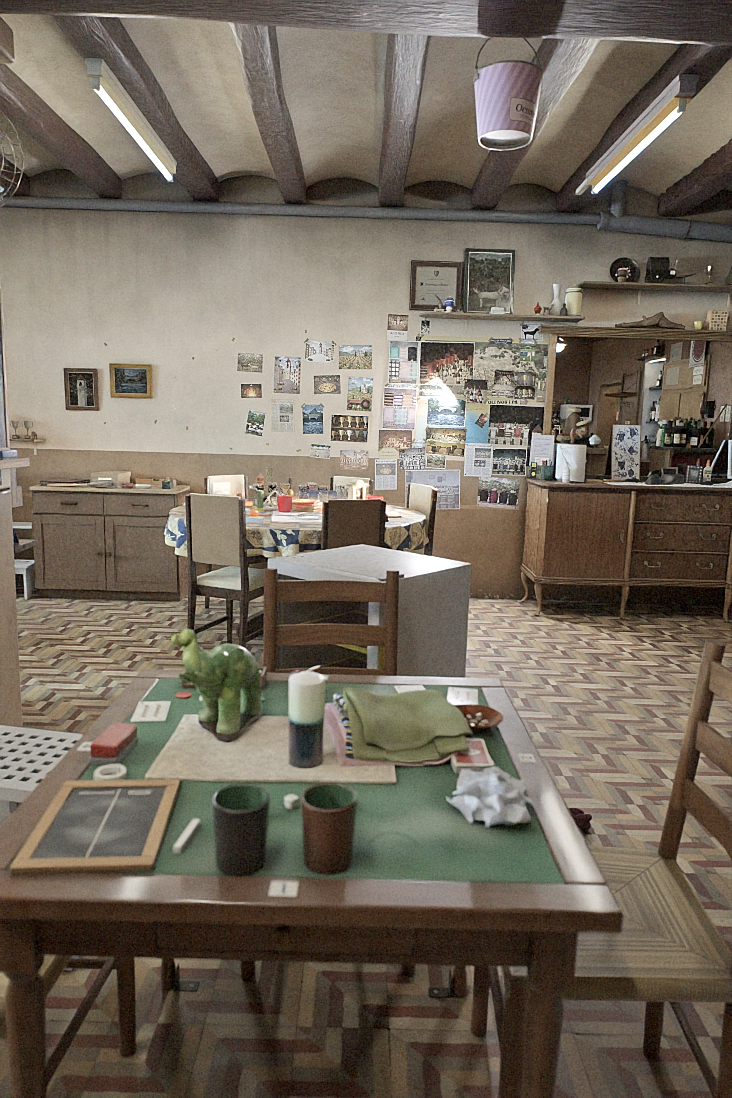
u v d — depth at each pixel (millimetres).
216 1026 1595
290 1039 1567
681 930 1262
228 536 3743
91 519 5097
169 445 5429
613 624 4981
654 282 5242
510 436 5418
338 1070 1495
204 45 3350
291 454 5440
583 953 1200
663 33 2121
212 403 5380
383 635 2016
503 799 1045
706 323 5257
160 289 5249
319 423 5403
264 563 5575
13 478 2409
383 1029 1599
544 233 5188
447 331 5297
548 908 863
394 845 985
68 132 4176
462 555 5565
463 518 5519
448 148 4522
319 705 1177
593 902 877
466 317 5193
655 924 1278
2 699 2355
